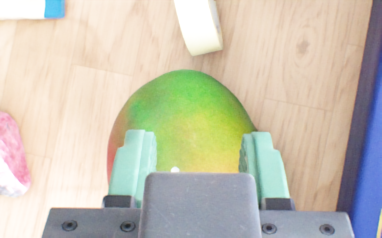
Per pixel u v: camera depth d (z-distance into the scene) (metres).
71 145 0.422
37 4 0.414
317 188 0.396
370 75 0.294
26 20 0.427
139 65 0.414
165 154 0.326
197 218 0.159
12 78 0.429
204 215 0.160
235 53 0.404
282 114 0.399
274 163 0.224
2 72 0.430
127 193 0.208
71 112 0.422
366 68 0.354
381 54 0.271
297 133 0.398
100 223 0.187
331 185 0.394
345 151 0.393
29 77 0.427
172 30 0.411
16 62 0.428
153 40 0.413
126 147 0.230
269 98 0.401
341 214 0.193
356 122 0.357
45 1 0.413
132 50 0.415
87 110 0.420
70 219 0.188
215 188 0.169
